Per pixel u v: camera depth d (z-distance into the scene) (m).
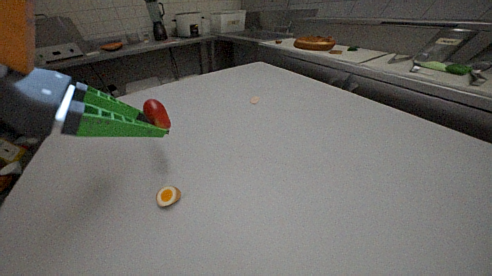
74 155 0.370
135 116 0.226
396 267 0.170
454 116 0.375
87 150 0.381
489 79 0.374
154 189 0.283
